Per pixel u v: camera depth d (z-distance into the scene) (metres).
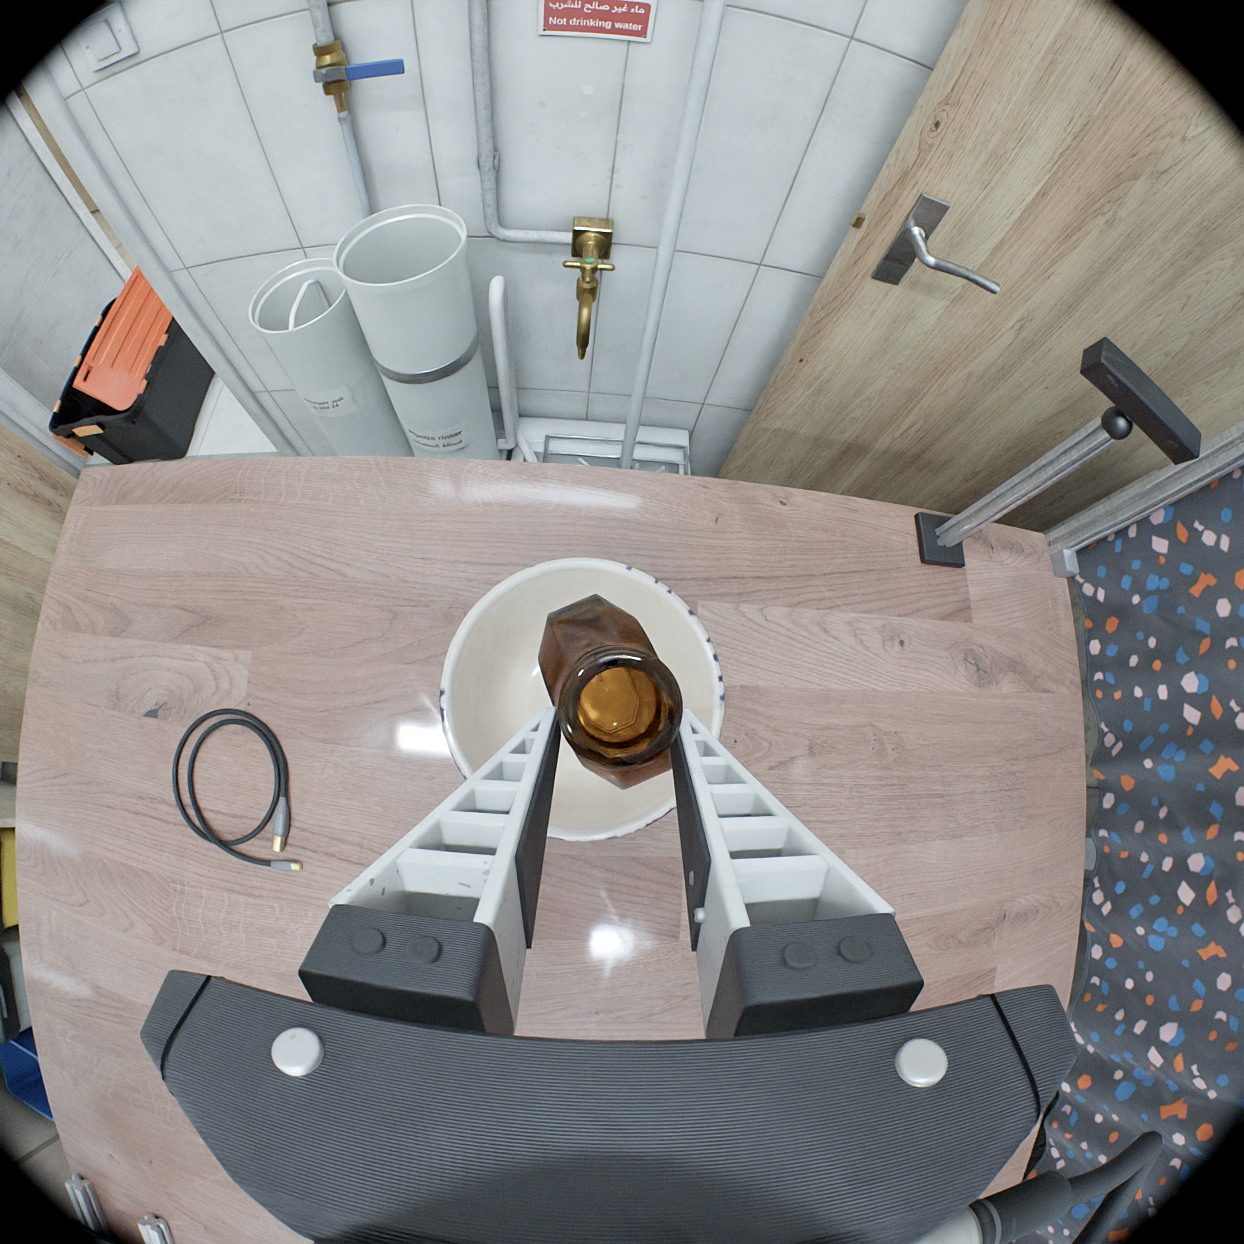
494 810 0.104
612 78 0.460
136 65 0.293
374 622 0.487
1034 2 0.188
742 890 0.079
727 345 0.949
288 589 0.486
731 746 0.490
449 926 0.064
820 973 0.057
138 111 0.361
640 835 0.464
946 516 0.563
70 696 0.431
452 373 0.748
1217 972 0.268
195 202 0.548
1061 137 0.317
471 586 0.504
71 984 0.350
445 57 0.418
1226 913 0.280
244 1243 0.288
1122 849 0.451
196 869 0.411
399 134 0.521
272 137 0.481
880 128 0.477
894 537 0.560
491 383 1.088
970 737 0.514
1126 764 0.463
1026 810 0.500
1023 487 0.413
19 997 0.694
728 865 0.079
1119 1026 0.359
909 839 0.482
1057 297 0.537
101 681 0.440
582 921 0.441
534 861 0.097
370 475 0.521
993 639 0.544
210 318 0.805
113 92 0.314
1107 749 0.504
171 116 0.392
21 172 0.707
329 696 0.467
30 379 1.099
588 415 1.201
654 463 1.219
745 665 0.510
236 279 0.727
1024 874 0.482
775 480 1.174
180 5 0.243
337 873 0.430
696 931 0.088
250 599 0.480
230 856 0.420
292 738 0.454
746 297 0.825
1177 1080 0.254
